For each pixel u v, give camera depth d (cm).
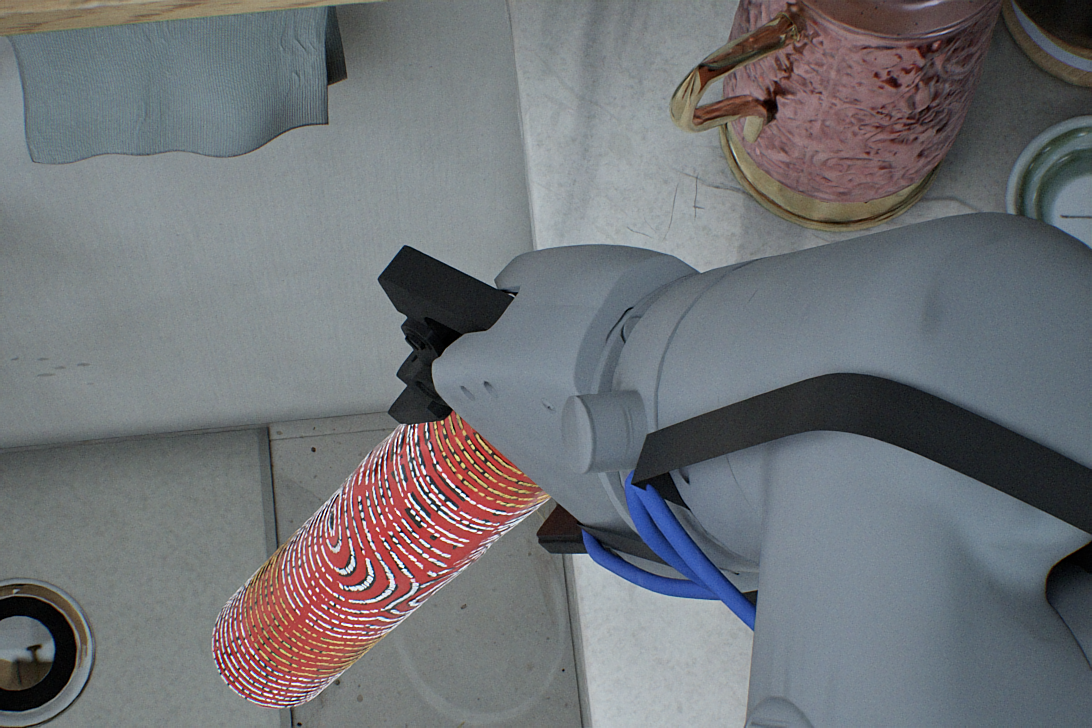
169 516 215.0
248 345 199.7
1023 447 53.2
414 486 87.9
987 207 129.9
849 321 53.8
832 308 54.7
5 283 183.0
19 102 156.6
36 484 215.6
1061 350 53.8
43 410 208.6
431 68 158.4
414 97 161.9
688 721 121.6
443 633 212.8
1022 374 53.5
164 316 192.2
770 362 56.6
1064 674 53.7
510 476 82.5
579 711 211.0
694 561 61.9
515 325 69.4
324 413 216.6
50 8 103.7
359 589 97.6
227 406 212.4
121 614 212.3
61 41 132.0
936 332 53.0
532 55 132.0
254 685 113.4
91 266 181.8
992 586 53.8
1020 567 54.2
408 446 87.7
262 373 205.9
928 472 52.9
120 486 215.7
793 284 57.5
